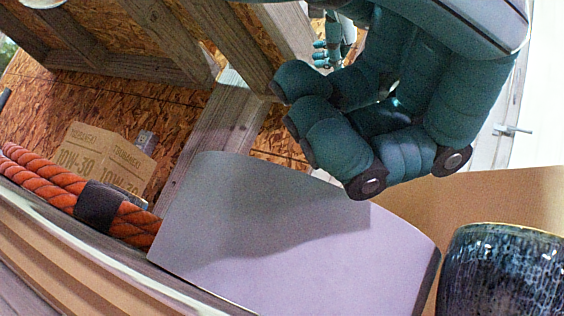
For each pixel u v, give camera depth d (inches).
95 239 5.25
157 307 2.54
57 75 83.72
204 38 54.33
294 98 4.74
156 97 67.56
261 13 38.04
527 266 4.86
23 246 3.28
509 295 4.86
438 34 2.96
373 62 5.12
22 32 75.41
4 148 10.84
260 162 5.87
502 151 47.31
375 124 4.80
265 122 56.93
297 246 5.37
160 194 55.69
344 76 5.12
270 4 37.54
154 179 60.52
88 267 2.89
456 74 3.89
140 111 67.74
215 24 44.13
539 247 4.87
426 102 4.69
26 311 3.10
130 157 51.72
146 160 53.88
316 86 4.75
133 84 71.40
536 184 10.38
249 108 55.75
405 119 4.86
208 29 44.31
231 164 6.07
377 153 4.35
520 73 49.77
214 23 43.97
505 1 2.76
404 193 14.58
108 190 9.47
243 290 5.26
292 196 5.57
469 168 48.30
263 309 5.16
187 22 52.22
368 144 4.32
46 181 9.47
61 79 82.36
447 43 3.02
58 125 75.99
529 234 5.01
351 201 5.55
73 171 49.81
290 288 5.23
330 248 5.38
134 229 9.57
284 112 56.40
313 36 44.34
